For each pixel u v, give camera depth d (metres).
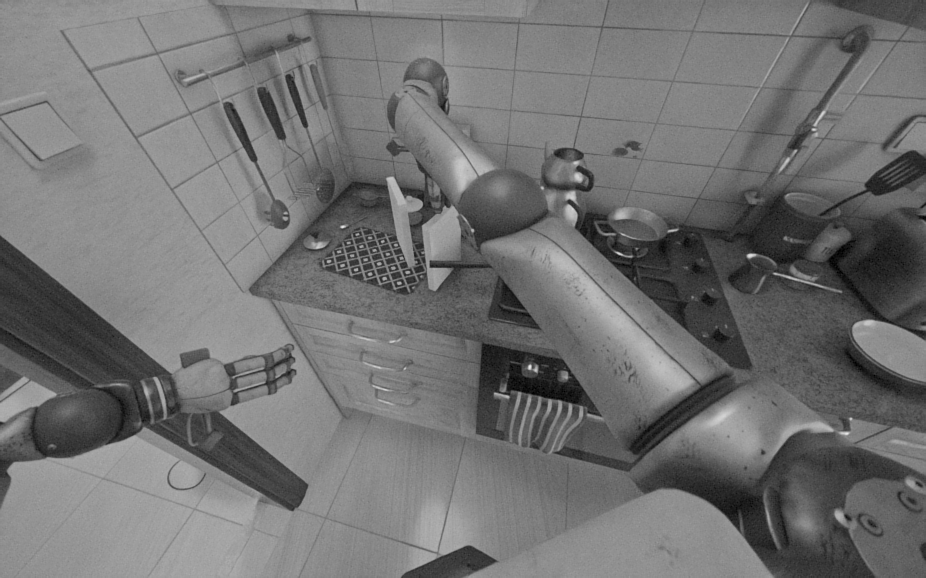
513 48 0.872
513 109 0.975
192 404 0.453
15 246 0.480
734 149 0.912
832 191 0.927
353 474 1.403
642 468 0.214
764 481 0.174
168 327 0.712
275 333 1.034
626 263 0.940
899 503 0.155
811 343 0.779
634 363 0.228
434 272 0.847
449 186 0.395
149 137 0.609
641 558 0.115
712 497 0.190
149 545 1.236
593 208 1.131
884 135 0.816
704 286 0.898
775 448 0.173
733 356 0.747
